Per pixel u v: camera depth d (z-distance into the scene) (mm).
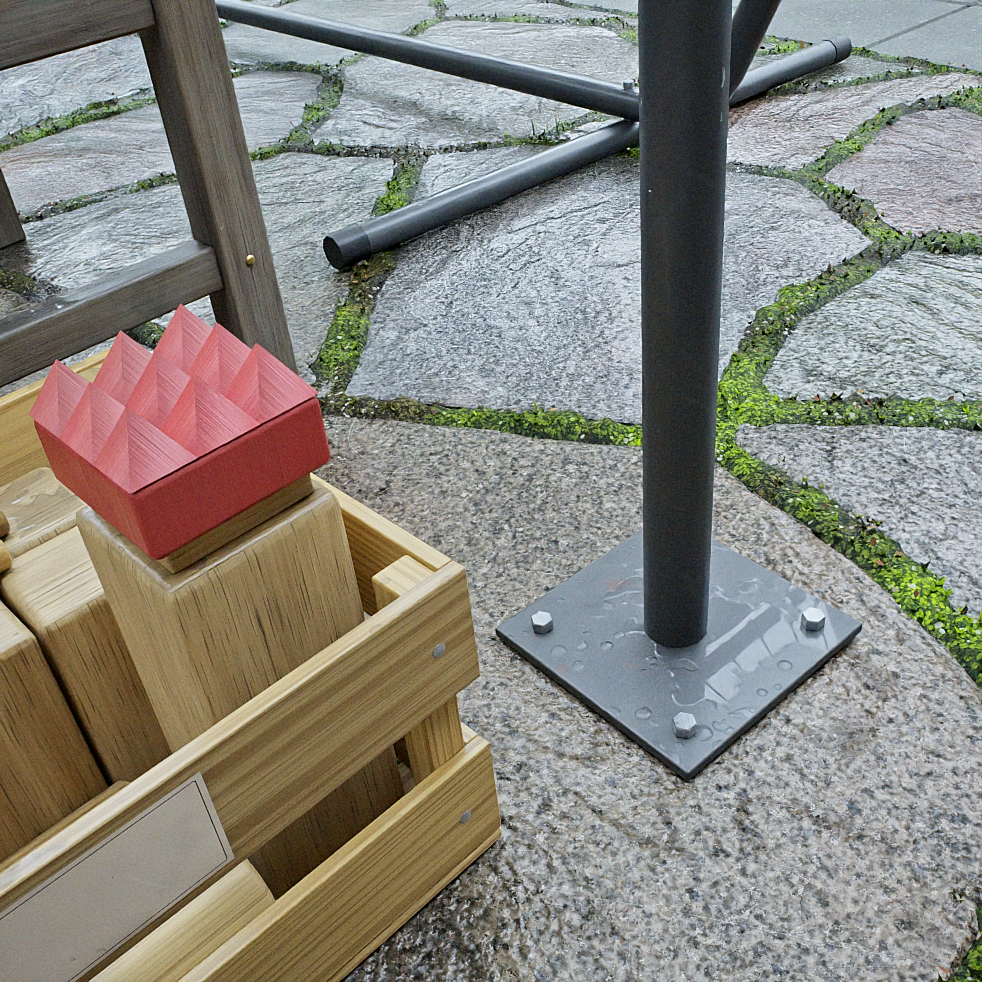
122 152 1632
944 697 640
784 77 1561
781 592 711
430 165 1450
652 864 568
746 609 702
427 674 480
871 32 1780
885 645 678
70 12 737
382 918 532
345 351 1048
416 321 1090
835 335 997
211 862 424
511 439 905
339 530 471
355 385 998
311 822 537
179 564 425
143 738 594
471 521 820
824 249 1140
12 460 643
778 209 1233
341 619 494
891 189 1251
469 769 536
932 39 1716
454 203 1257
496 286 1137
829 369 951
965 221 1165
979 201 1203
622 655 679
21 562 565
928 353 957
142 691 581
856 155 1345
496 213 1296
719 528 786
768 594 711
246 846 437
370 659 447
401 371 1011
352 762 465
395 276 1180
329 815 545
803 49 1596
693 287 528
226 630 446
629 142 1406
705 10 450
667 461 594
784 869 558
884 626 692
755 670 658
